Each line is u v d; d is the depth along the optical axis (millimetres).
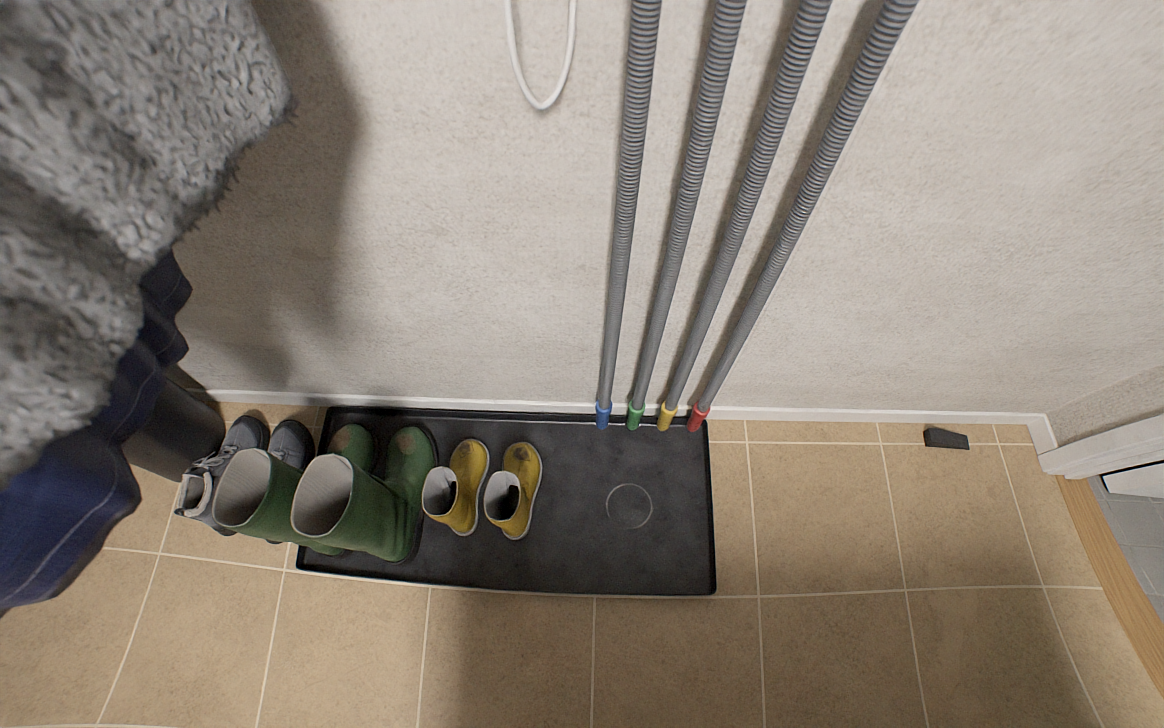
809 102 467
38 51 189
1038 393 1010
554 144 537
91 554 412
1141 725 877
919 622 960
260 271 742
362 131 519
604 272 733
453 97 484
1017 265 651
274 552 1042
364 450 1095
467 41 430
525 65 452
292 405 1196
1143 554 1008
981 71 420
